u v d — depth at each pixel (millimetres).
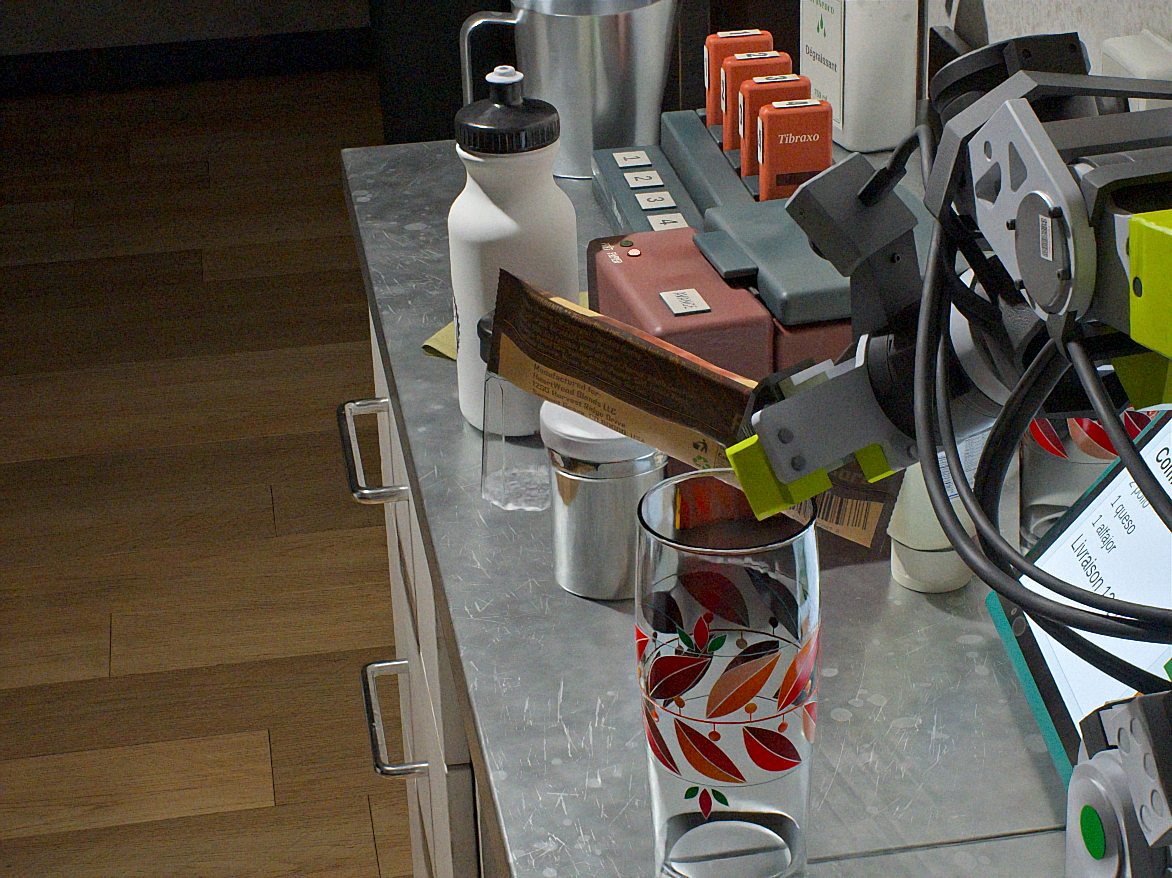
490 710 1141
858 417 885
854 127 1828
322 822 2634
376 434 3523
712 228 1357
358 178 1832
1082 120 791
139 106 4995
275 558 3188
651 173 1709
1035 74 817
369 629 3010
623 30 1762
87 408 3642
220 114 4928
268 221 4348
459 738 1572
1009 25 1803
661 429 1001
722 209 1366
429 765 1752
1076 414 839
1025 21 1766
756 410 937
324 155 4671
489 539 1297
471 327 1382
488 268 1358
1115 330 793
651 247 1344
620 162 1732
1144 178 734
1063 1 1683
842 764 1090
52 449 3515
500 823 1058
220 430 3554
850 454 907
